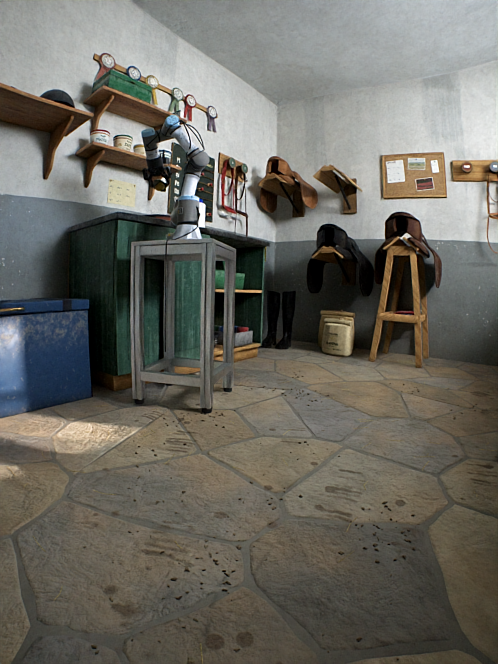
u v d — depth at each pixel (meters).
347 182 2.769
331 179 2.578
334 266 2.971
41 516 0.598
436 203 2.376
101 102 1.553
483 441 0.993
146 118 1.820
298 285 3.203
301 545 0.584
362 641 0.362
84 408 1.267
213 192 2.489
